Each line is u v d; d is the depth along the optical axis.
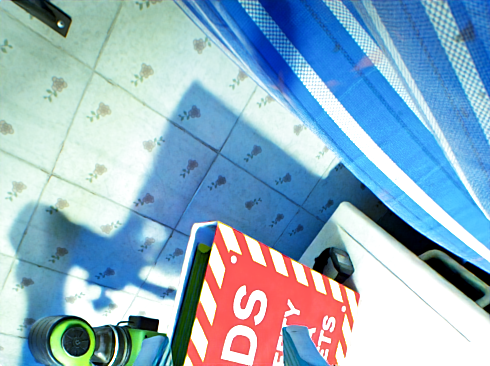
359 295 0.722
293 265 0.605
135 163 0.705
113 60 0.601
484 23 0.093
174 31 0.609
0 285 0.743
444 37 0.103
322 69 0.216
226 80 0.682
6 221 0.679
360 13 0.121
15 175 0.642
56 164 0.657
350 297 0.706
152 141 0.694
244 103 0.717
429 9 0.098
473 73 0.109
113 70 0.608
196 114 0.696
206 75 0.664
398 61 0.124
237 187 0.815
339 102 0.233
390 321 0.679
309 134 0.807
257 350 0.585
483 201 0.169
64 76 0.589
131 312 0.902
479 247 0.370
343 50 0.207
